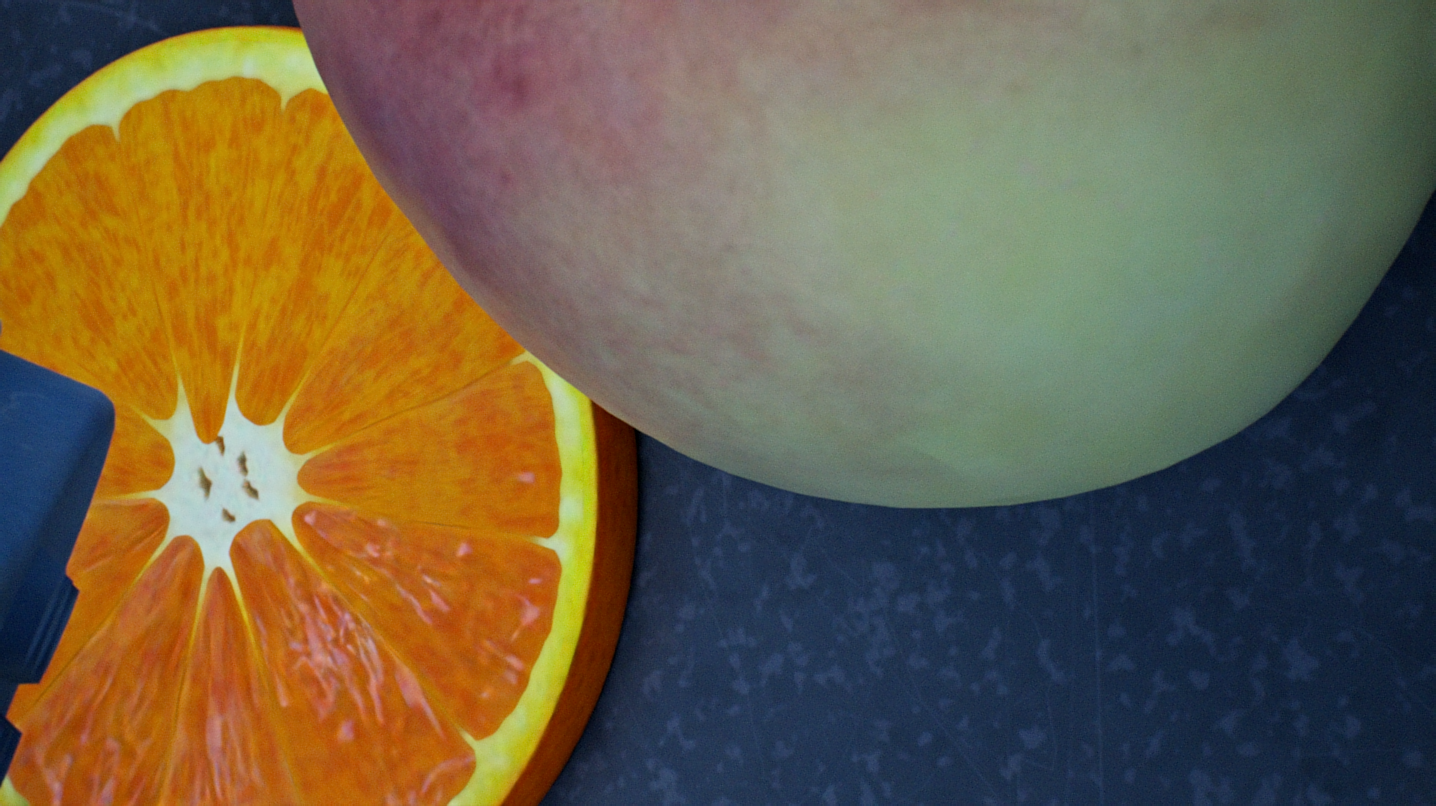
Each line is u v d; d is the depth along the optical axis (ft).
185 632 1.076
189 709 1.075
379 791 1.037
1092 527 0.941
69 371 1.102
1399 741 0.896
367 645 1.040
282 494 1.058
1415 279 0.896
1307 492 0.910
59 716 1.102
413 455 1.033
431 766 1.028
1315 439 0.909
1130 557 0.935
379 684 1.038
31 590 0.282
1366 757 0.900
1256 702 0.916
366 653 1.041
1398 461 0.897
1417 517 0.894
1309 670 0.909
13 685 0.324
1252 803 0.916
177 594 1.079
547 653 1.007
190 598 1.075
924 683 0.967
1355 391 0.904
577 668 1.005
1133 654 0.934
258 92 1.065
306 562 1.052
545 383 1.009
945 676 0.963
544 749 1.011
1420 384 0.895
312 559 1.051
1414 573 0.894
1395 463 0.898
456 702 1.023
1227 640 0.921
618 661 1.019
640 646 1.015
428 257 1.032
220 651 1.069
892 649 0.972
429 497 1.030
